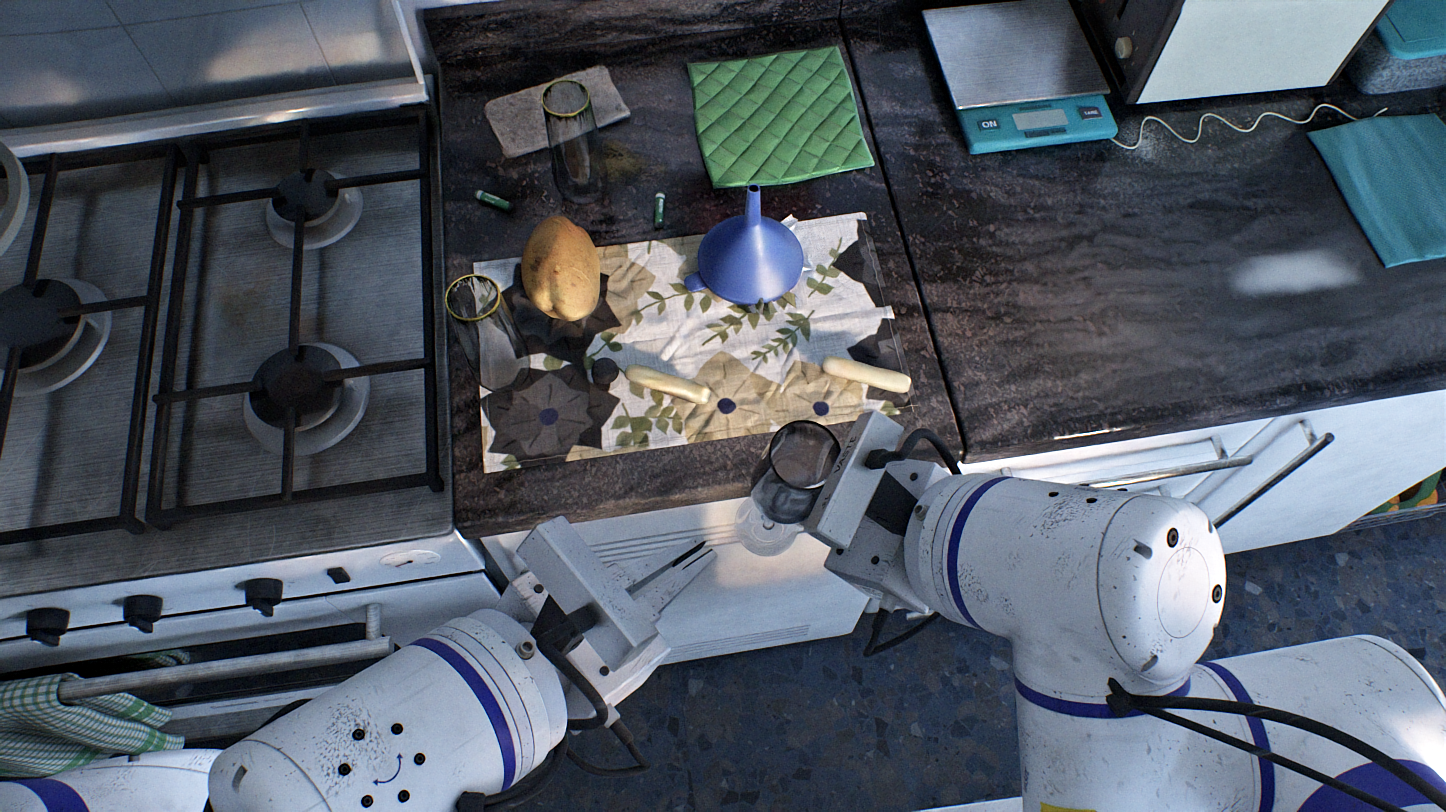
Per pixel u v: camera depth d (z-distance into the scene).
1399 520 1.873
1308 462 1.262
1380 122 1.161
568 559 0.546
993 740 1.691
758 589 1.368
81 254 1.121
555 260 0.972
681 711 1.710
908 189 1.110
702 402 0.969
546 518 0.936
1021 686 0.568
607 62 1.194
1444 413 1.178
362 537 0.969
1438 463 1.386
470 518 0.926
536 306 0.992
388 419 1.028
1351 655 0.575
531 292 0.984
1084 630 0.521
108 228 1.138
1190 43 1.077
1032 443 0.970
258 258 1.119
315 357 1.027
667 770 1.665
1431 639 1.771
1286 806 0.537
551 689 0.558
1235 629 1.780
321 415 0.998
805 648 1.761
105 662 1.174
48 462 1.001
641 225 1.084
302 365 1.020
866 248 1.071
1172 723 0.533
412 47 1.126
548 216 1.088
